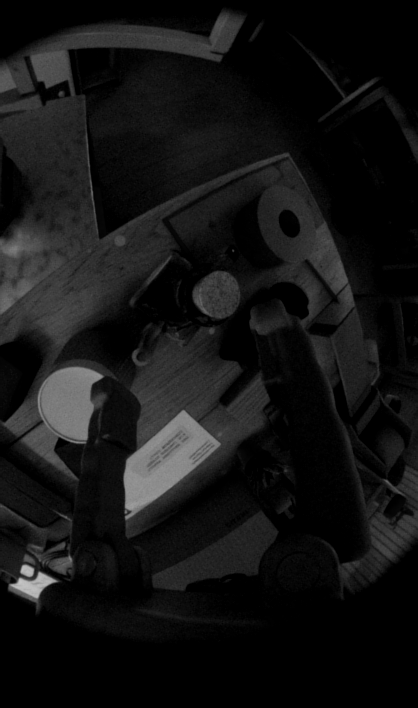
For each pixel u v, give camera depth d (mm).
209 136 1063
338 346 271
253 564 166
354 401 306
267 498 387
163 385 287
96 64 731
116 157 948
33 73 125
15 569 171
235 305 120
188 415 301
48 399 148
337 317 370
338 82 854
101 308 254
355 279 1540
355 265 1526
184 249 270
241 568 167
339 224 1399
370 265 1604
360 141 1221
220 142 1087
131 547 54
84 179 374
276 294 270
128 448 95
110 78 782
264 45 1046
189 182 1073
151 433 291
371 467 285
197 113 1021
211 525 269
